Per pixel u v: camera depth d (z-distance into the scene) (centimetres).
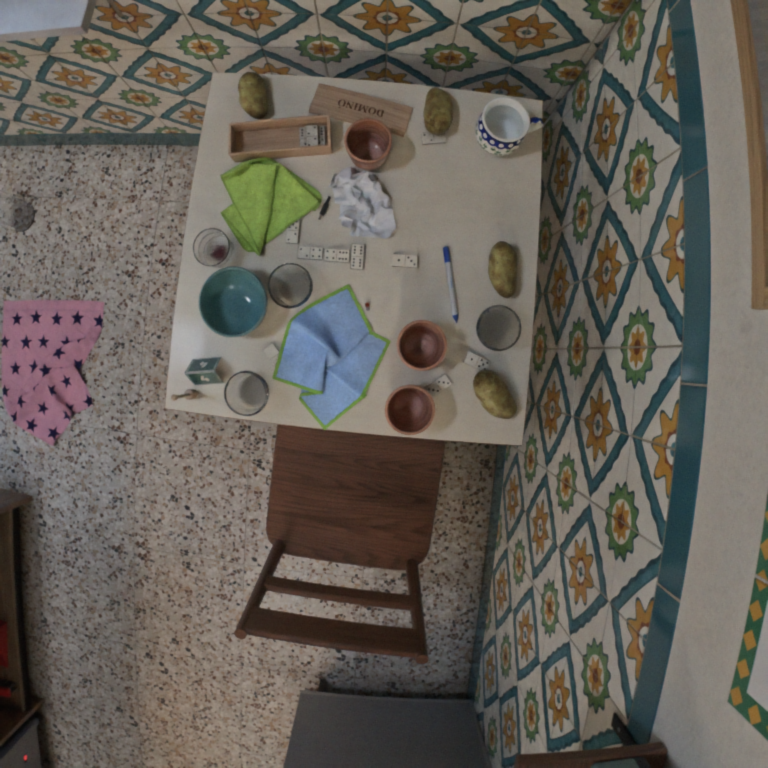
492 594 155.7
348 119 108.1
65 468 174.0
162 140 179.0
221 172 107.6
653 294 78.5
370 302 105.3
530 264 106.1
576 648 87.8
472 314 105.2
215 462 174.7
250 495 173.9
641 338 81.4
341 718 144.1
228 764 163.9
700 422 61.9
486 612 159.7
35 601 169.2
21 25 88.7
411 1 96.0
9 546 159.5
